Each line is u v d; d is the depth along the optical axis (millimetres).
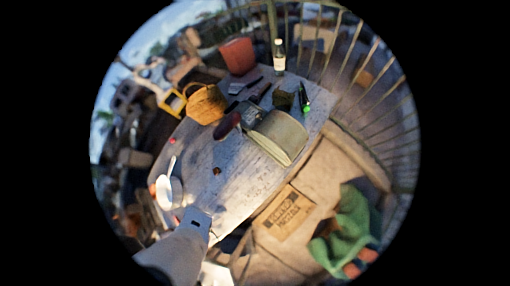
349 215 528
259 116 256
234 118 168
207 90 370
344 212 608
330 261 330
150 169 1666
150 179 522
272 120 237
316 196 916
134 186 1775
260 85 503
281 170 359
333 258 346
